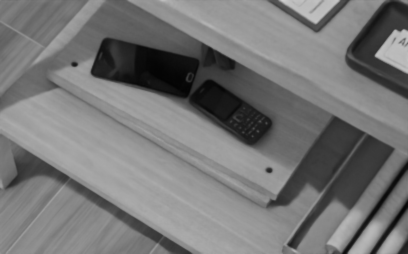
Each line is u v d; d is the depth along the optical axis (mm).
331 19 922
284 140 1466
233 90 1504
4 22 1915
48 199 1755
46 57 1589
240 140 1467
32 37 1899
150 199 1480
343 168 1474
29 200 1755
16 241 1722
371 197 1442
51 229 1730
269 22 922
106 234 1724
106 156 1512
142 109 1493
